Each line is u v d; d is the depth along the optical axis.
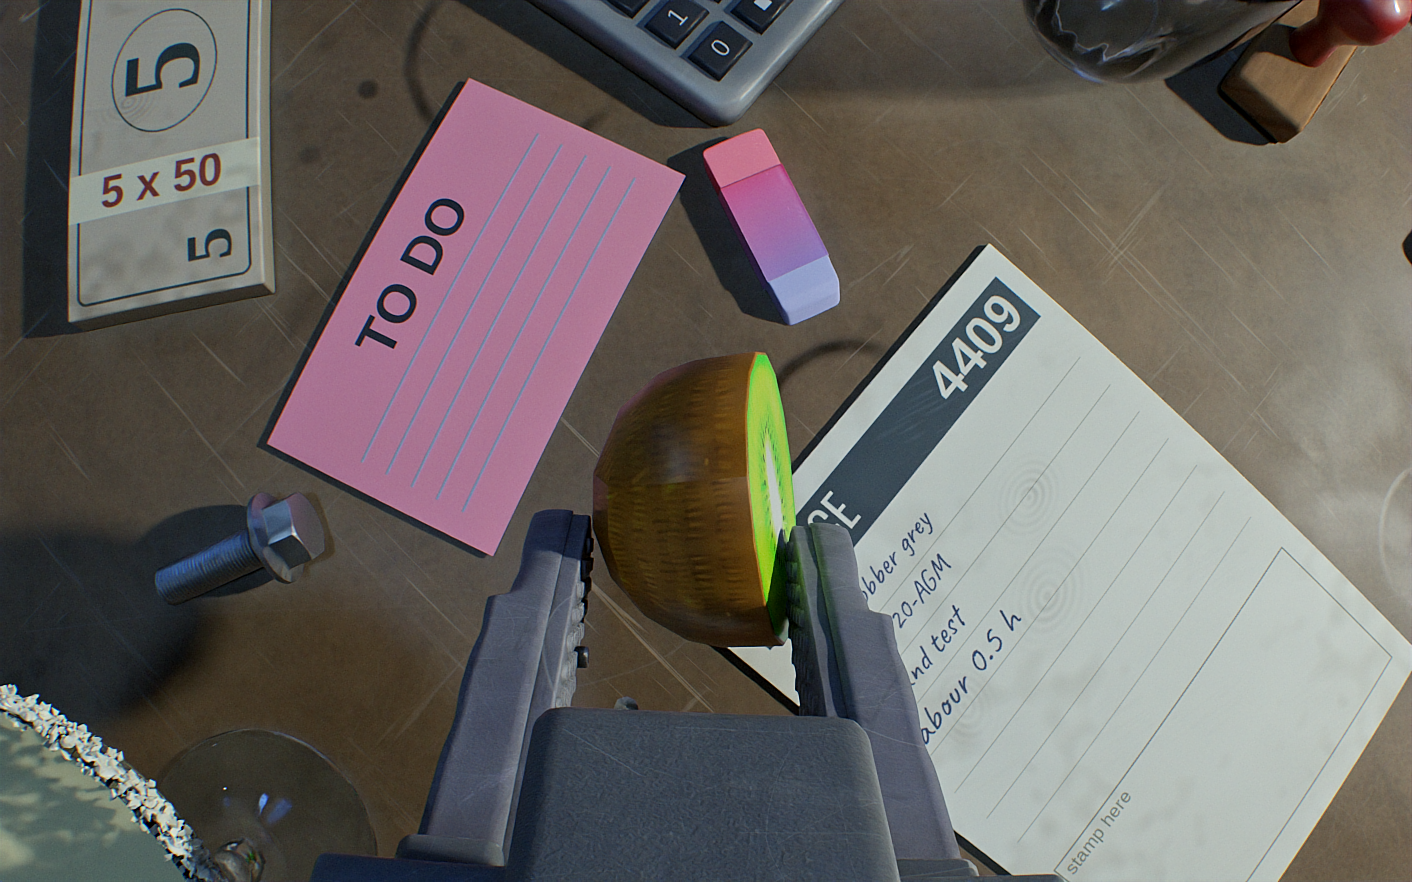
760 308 0.333
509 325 0.316
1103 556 0.345
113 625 0.287
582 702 0.313
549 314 0.319
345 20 0.315
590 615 0.316
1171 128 0.368
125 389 0.293
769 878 0.084
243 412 0.300
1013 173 0.354
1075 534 0.344
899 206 0.345
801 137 0.341
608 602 0.317
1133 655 0.344
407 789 0.301
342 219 0.311
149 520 0.292
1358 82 0.388
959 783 0.330
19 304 0.287
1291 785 0.352
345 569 0.303
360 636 0.302
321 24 0.314
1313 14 0.366
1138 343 0.357
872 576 0.330
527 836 0.085
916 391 0.338
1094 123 0.362
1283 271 0.371
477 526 0.309
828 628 0.182
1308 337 0.371
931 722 0.330
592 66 0.330
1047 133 0.358
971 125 0.353
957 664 0.333
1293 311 0.371
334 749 0.297
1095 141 0.361
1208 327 0.363
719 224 0.333
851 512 0.331
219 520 0.296
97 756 0.131
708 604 0.192
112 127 0.286
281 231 0.307
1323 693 0.357
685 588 0.191
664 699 0.318
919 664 0.331
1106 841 0.337
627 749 0.096
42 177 0.291
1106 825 0.338
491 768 0.138
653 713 0.102
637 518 0.190
